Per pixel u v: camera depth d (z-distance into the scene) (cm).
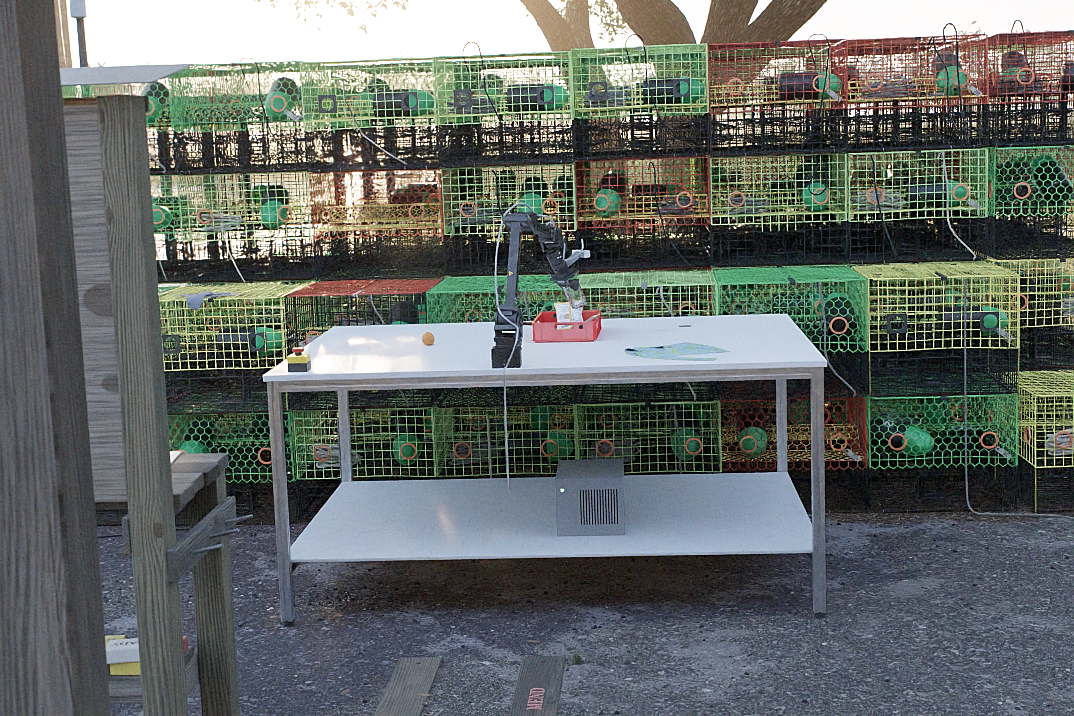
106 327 374.2
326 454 686.3
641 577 586.4
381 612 555.1
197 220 730.6
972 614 530.0
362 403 692.9
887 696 457.9
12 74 227.4
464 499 621.7
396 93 714.0
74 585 240.9
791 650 500.2
